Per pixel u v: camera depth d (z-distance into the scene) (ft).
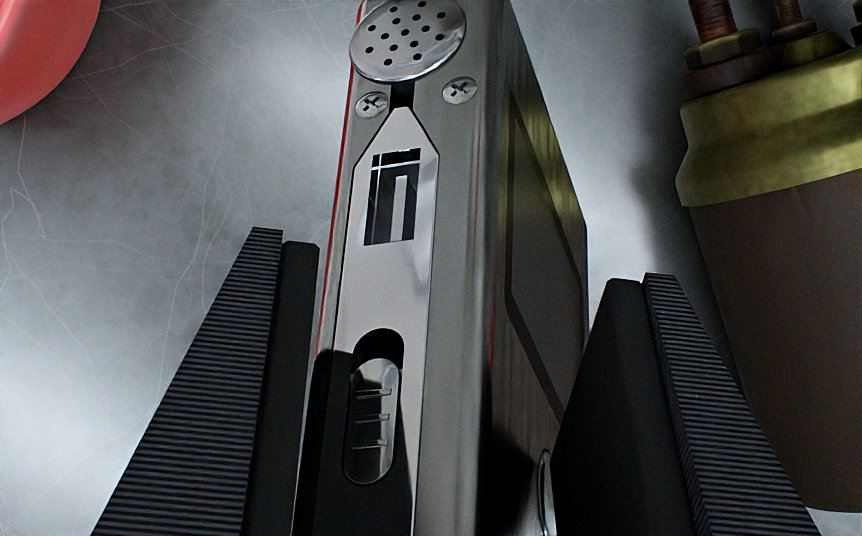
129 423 0.963
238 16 0.942
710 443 0.184
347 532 0.203
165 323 0.958
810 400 0.784
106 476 0.966
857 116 0.737
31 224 0.952
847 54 0.744
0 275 0.954
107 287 0.955
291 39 0.943
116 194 0.951
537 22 0.944
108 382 0.961
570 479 0.228
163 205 0.951
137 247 0.953
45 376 0.960
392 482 0.206
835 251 0.749
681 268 0.958
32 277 0.954
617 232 0.955
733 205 0.787
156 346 0.959
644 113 0.949
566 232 0.310
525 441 0.236
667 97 0.949
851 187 0.739
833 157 0.735
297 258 0.208
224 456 0.168
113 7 0.941
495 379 0.219
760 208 0.771
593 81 0.947
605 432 0.207
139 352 0.959
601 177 0.952
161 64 0.944
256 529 0.164
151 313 0.957
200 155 0.949
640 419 0.191
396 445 0.211
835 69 0.743
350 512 0.205
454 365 0.215
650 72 0.947
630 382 0.198
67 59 0.862
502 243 0.238
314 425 0.217
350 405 0.217
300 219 0.953
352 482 0.213
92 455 0.964
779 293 0.779
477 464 0.205
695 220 0.843
